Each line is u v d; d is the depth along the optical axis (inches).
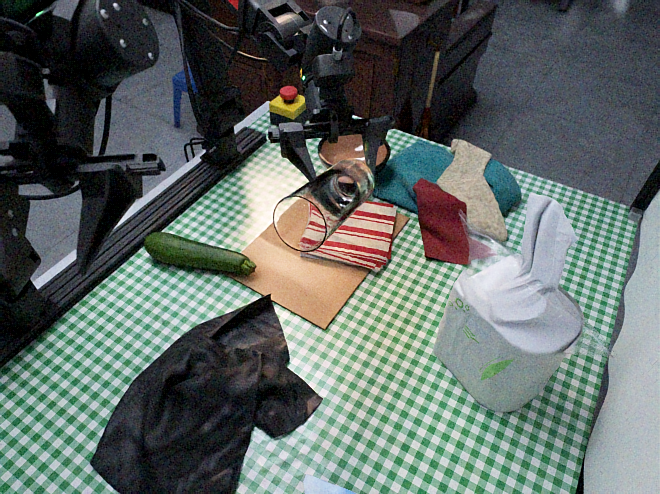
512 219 36.54
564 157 91.73
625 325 29.39
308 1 61.71
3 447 24.83
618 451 21.12
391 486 23.70
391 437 25.32
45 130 14.59
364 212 35.95
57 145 14.42
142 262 33.37
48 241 75.96
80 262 14.39
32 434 25.29
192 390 24.99
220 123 35.61
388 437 25.32
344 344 29.09
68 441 25.06
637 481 18.57
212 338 29.06
